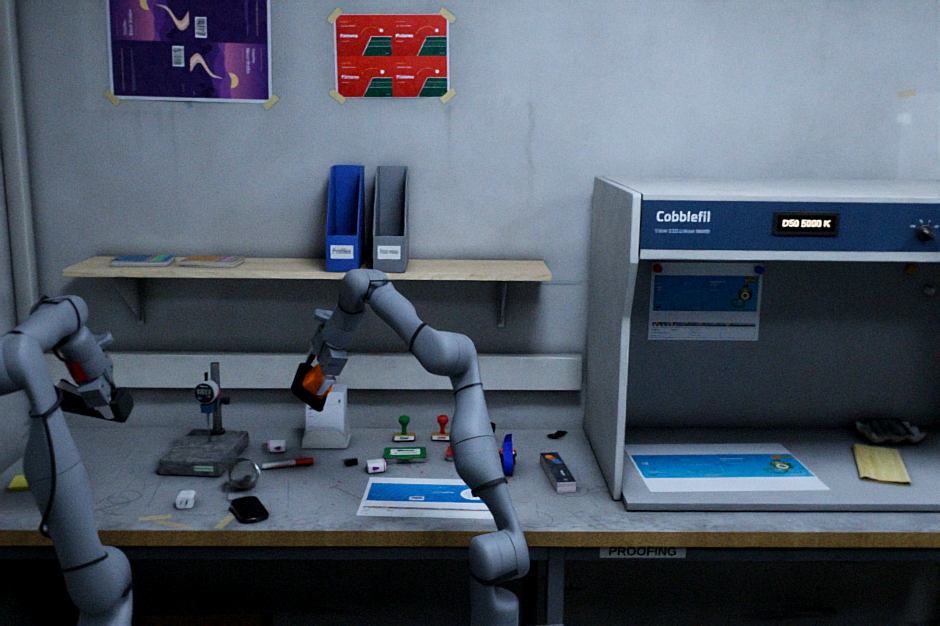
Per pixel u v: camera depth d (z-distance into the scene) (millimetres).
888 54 2556
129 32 2497
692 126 2583
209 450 2381
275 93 2539
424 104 2554
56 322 1710
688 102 2570
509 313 2679
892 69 2564
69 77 2518
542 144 2584
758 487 2235
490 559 1679
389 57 2524
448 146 2579
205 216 2602
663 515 2128
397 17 2505
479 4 2504
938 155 2615
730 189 2136
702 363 2627
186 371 2640
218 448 2396
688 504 2142
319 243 2625
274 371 2646
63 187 2577
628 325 2115
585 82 2552
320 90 2540
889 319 2613
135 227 2604
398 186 2563
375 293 2011
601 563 2844
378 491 2239
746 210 2006
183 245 2618
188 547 2066
